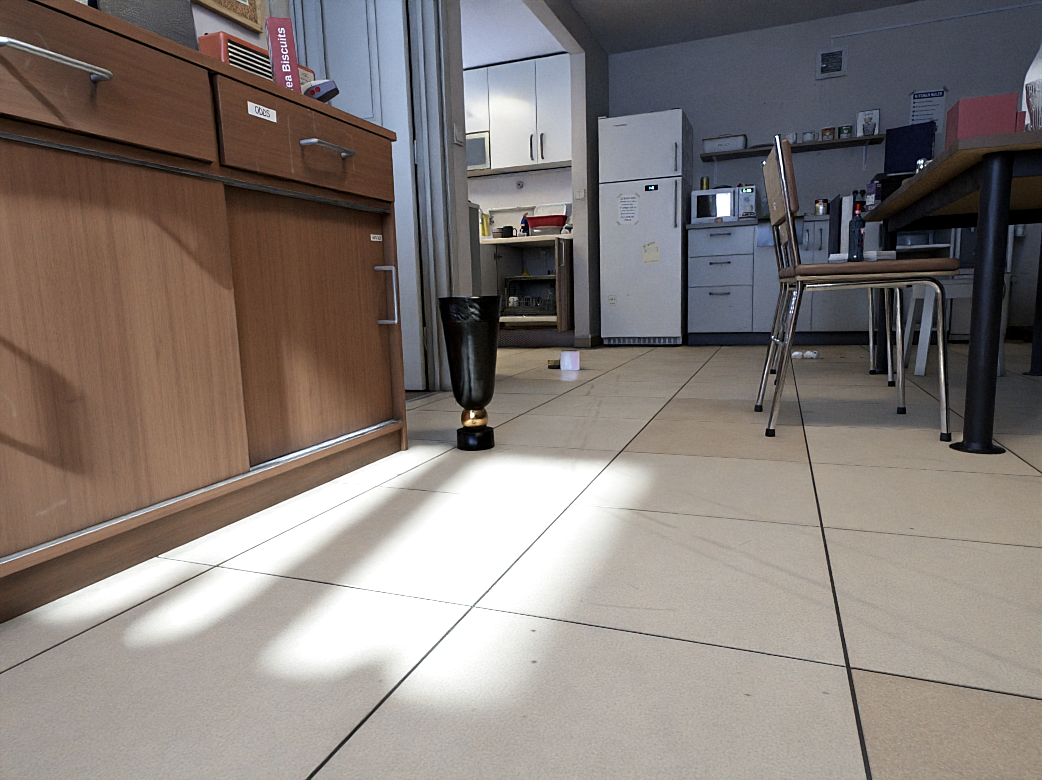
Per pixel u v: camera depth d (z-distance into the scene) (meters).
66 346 0.956
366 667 0.754
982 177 1.568
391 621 0.859
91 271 0.988
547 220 5.583
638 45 5.258
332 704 0.687
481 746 0.616
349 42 2.830
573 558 1.045
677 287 4.831
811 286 1.788
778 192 1.856
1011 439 1.744
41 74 0.898
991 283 1.572
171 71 1.086
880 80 4.784
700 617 0.845
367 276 1.687
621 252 4.944
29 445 0.912
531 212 5.877
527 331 5.387
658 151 4.746
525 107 5.488
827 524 1.161
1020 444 1.688
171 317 1.118
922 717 0.641
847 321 4.546
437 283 2.905
